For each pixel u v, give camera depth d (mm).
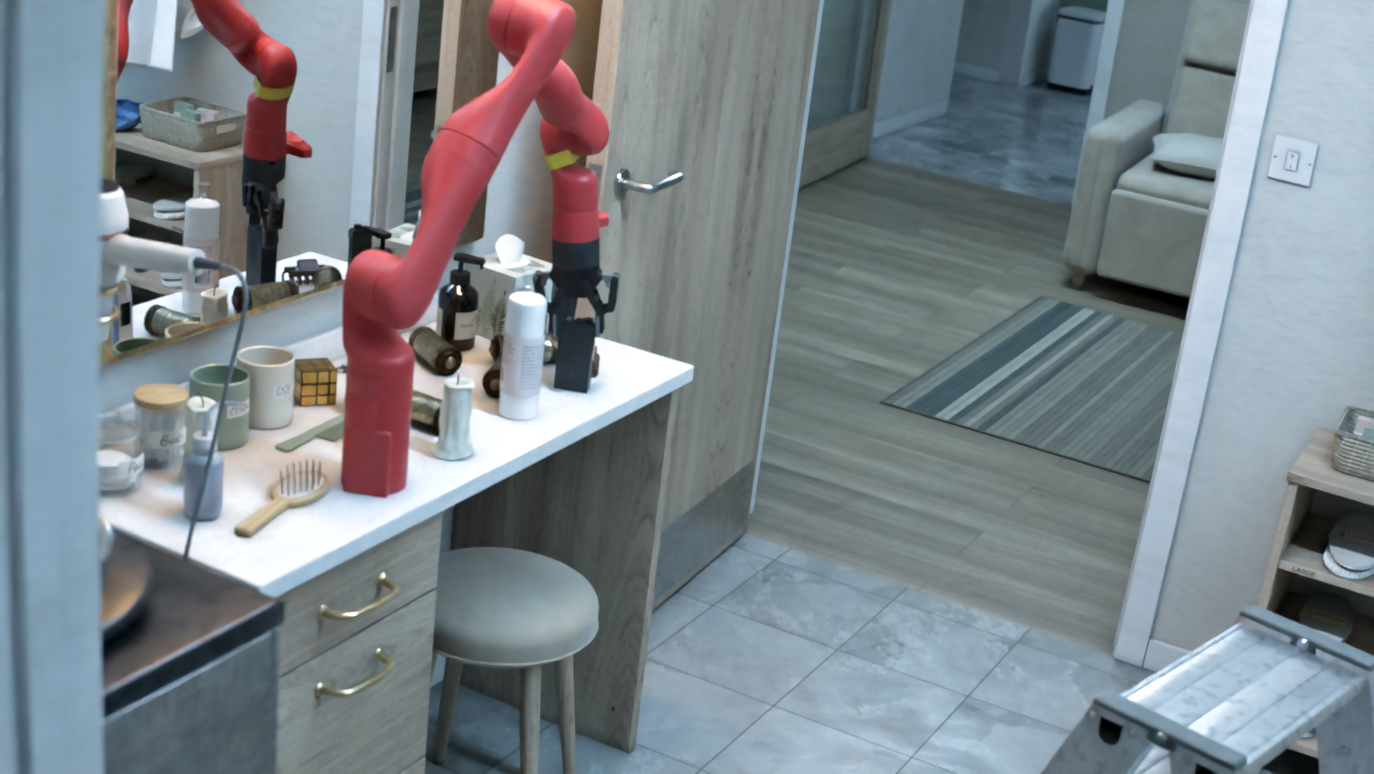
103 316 2408
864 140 8168
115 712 1636
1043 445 5181
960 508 4714
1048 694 3850
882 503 4690
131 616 1709
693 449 3969
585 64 3496
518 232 3455
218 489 2424
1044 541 4579
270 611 1804
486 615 2950
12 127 1175
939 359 5786
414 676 2689
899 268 6679
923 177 8042
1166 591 3942
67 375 1290
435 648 2954
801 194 7516
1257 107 3563
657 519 3292
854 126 7996
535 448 2795
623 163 3296
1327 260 3587
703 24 3454
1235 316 3711
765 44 3757
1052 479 4965
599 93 3200
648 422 3244
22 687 1325
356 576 2486
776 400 5289
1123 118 6684
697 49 3459
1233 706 2298
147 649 1696
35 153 1190
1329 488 3383
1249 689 2345
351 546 2435
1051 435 5261
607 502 3333
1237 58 6845
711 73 3547
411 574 2607
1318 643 2450
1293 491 3425
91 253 1278
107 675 1644
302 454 2668
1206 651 2434
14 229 1199
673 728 3566
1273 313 3669
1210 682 2353
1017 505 4773
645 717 3593
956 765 3548
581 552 3392
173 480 2536
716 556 4298
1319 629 3554
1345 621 3598
